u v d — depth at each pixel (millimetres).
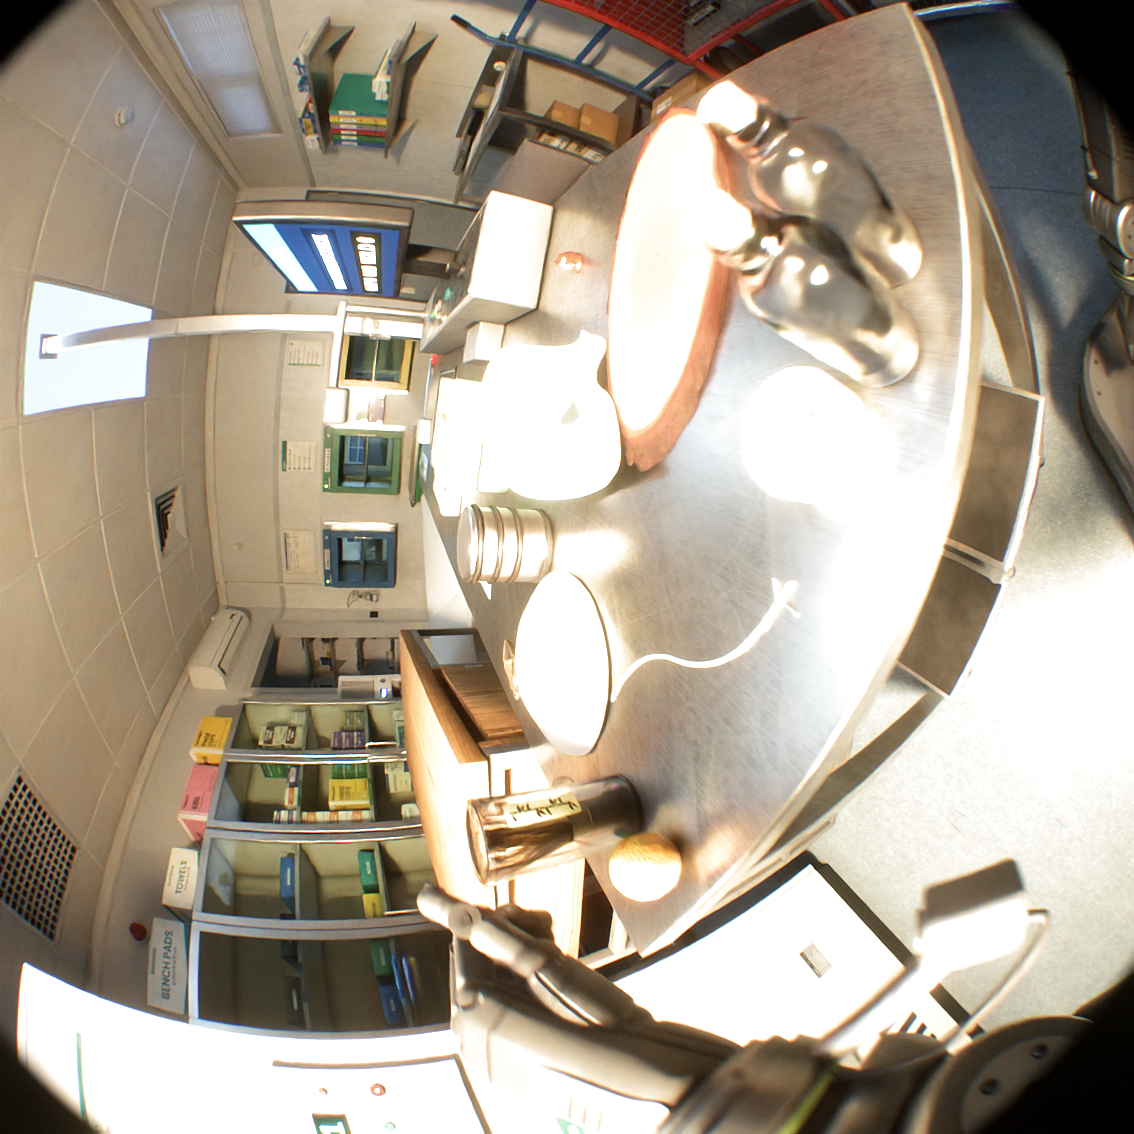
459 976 88
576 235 355
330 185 2293
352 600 3846
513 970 88
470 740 478
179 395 2167
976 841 401
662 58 885
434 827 676
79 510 1182
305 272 575
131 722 1537
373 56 909
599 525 322
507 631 532
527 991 80
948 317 82
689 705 220
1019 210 237
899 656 579
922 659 532
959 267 71
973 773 470
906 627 121
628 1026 63
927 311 90
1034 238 237
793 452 160
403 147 1856
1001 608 480
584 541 344
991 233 106
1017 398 259
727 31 458
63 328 785
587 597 328
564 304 383
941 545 112
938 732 581
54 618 972
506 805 233
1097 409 177
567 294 376
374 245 465
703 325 196
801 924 573
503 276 424
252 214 321
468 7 652
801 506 157
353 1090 206
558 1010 70
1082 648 284
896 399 111
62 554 1054
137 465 1731
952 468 95
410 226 409
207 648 2460
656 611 254
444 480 530
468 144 1567
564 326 383
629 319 261
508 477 367
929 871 482
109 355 1207
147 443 1820
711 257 181
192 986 495
